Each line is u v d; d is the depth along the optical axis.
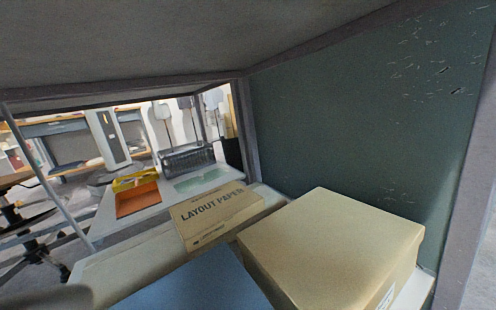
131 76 0.600
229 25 0.327
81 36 0.277
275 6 0.285
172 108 3.147
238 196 0.662
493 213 0.881
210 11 0.267
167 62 0.504
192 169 1.332
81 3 0.202
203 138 1.677
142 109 2.912
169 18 0.267
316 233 0.417
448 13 0.330
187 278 0.360
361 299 0.278
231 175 1.149
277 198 0.705
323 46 0.486
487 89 0.279
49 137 2.406
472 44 0.317
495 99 0.275
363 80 0.478
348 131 0.551
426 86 0.381
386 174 0.494
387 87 0.438
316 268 0.337
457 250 0.362
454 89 0.349
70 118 2.080
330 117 0.589
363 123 0.508
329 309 0.272
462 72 0.335
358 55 0.471
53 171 2.166
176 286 0.348
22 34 0.244
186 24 0.295
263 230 0.454
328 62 0.544
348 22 0.422
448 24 0.334
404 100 0.418
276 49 0.565
